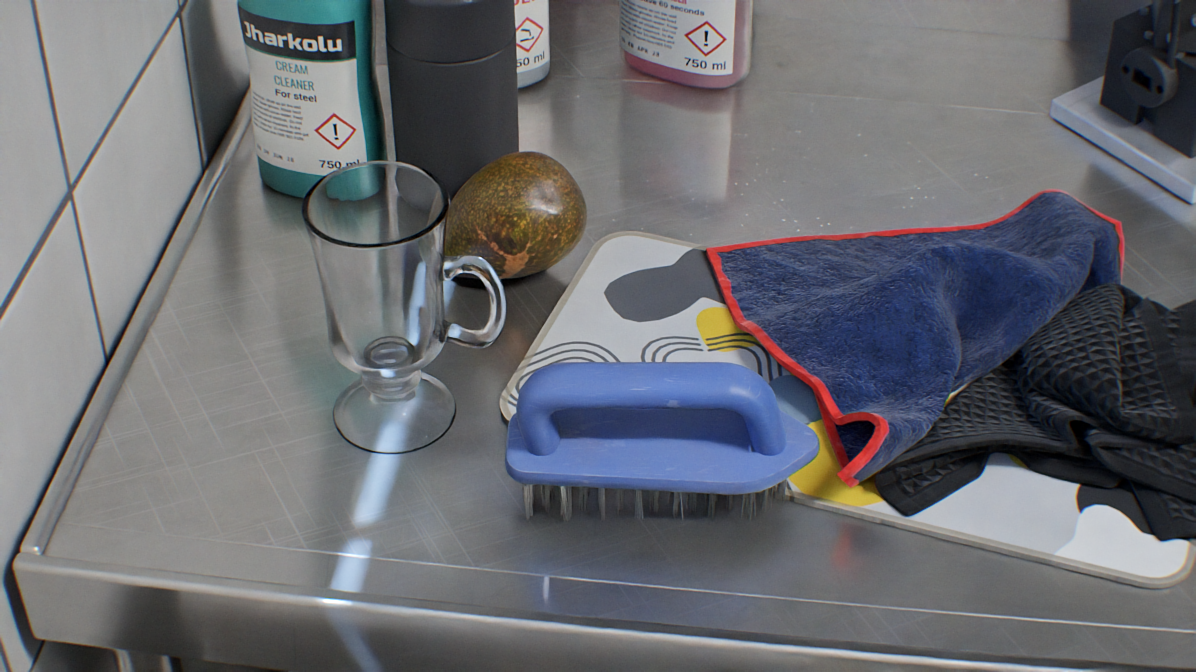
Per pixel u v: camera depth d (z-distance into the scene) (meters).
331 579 0.975
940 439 1.014
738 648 0.933
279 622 0.971
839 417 1.037
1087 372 1.021
